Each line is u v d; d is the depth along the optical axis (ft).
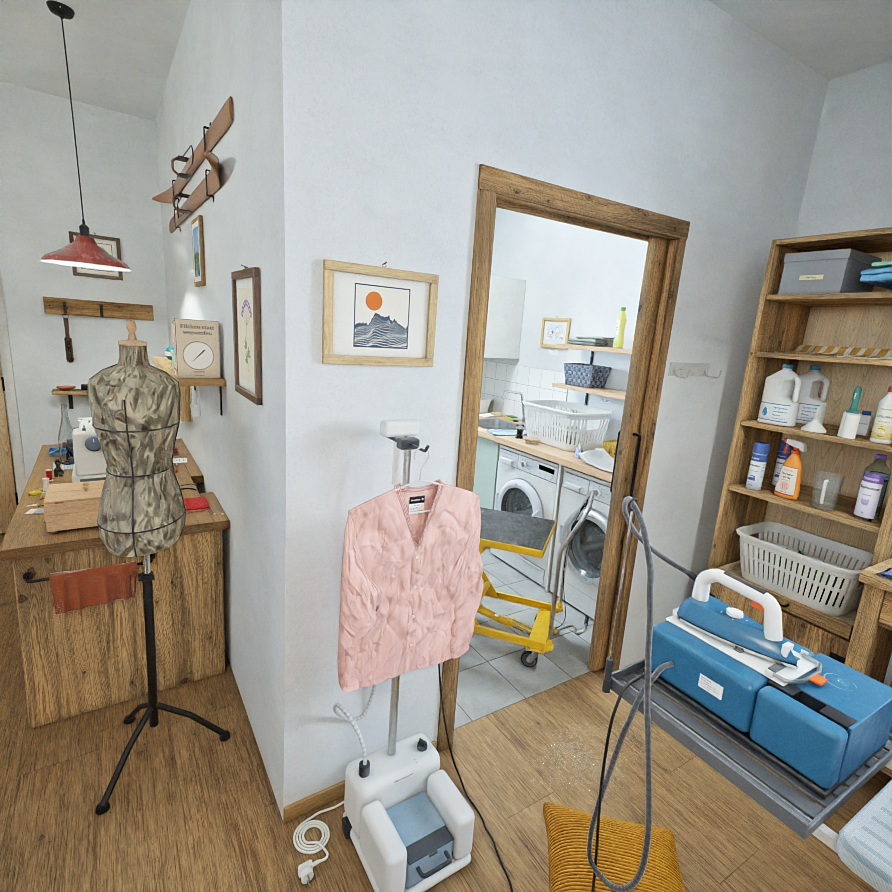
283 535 5.122
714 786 6.631
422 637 5.216
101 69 9.659
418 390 5.495
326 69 4.364
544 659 8.872
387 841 4.931
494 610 10.295
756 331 7.862
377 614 4.863
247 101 5.167
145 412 5.191
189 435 10.871
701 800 6.416
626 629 8.610
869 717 3.198
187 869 5.241
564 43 5.535
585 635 9.673
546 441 11.567
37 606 6.548
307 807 5.859
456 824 5.208
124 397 5.047
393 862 4.789
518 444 11.486
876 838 2.763
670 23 6.252
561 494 10.651
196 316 8.979
